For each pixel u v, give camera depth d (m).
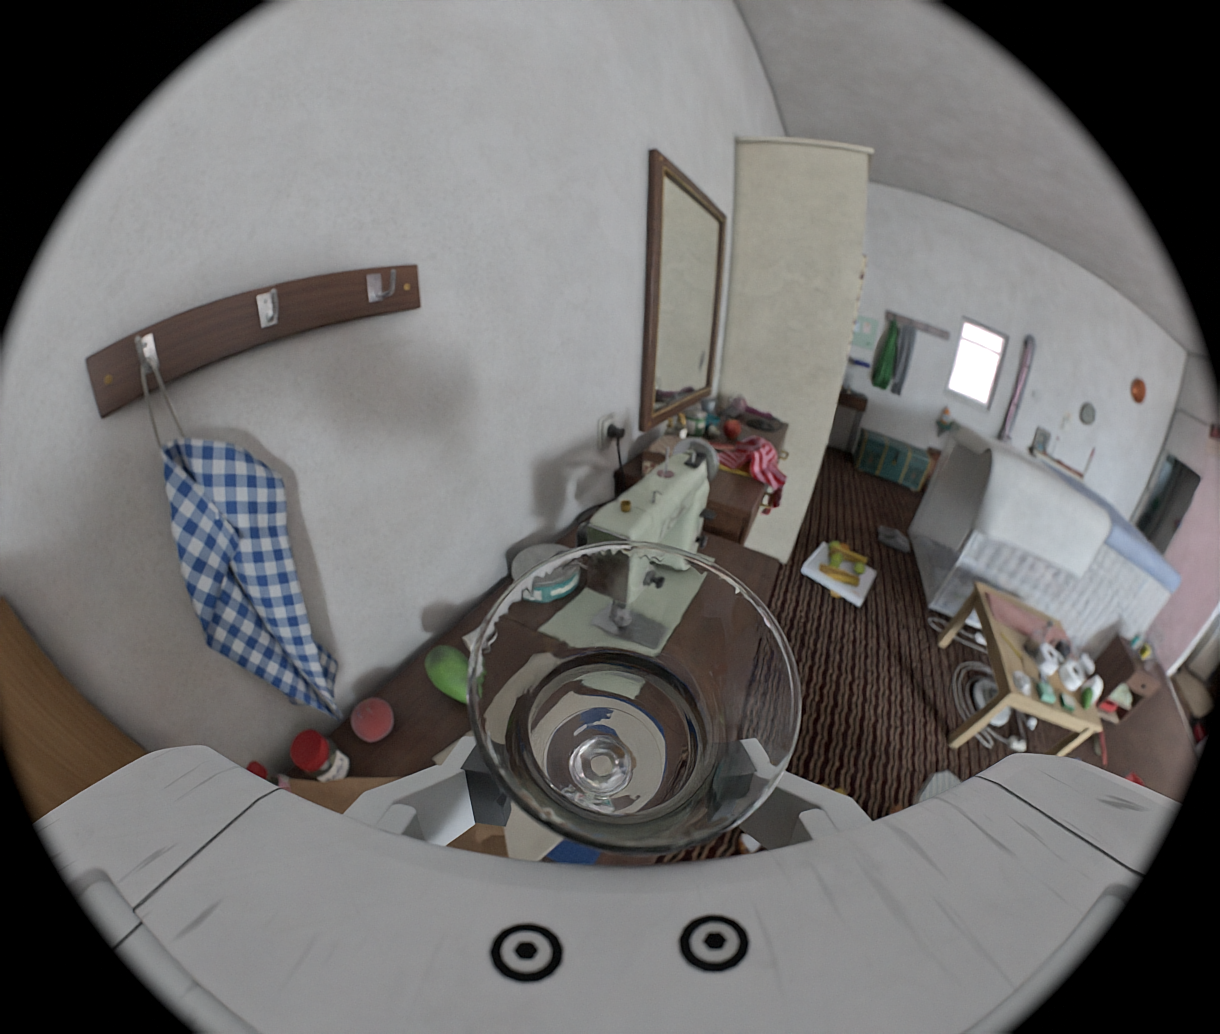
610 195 0.551
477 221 0.370
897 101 0.643
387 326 0.346
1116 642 0.626
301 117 0.113
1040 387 1.790
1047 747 0.712
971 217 1.412
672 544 0.683
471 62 0.190
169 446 0.165
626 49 0.321
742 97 0.806
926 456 2.727
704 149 0.756
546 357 0.613
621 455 1.009
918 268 2.133
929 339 2.464
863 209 0.838
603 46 0.287
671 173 0.637
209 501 0.198
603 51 0.297
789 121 1.389
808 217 0.992
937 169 1.115
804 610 1.650
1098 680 0.472
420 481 0.481
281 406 0.274
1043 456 1.956
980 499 1.163
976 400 2.433
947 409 2.641
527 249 0.466
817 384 1.390
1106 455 1.368
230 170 0.097
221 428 0.221
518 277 0.480
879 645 1.428
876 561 1.970
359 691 0.473
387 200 0.257
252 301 0.191
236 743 0.281
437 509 0.527
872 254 2.353
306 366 0.282
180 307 0.134
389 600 0.492
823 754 1.042
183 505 0.179
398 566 0.491
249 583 0.244
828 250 1.034
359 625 0.452
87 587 0.106
